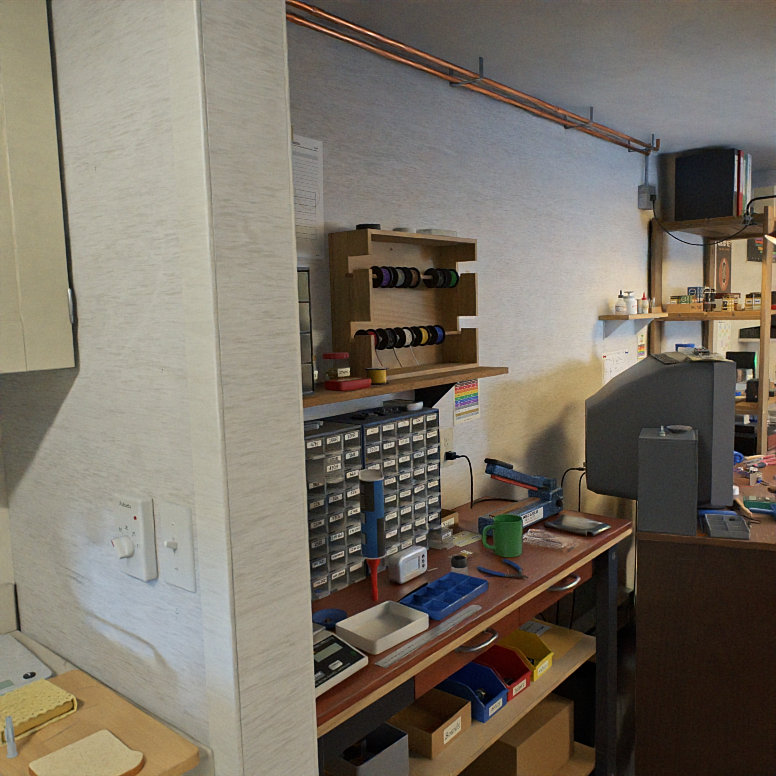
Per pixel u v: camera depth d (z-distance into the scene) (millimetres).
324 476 1540
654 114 2632
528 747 1932
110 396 1032
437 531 1891
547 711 2054
